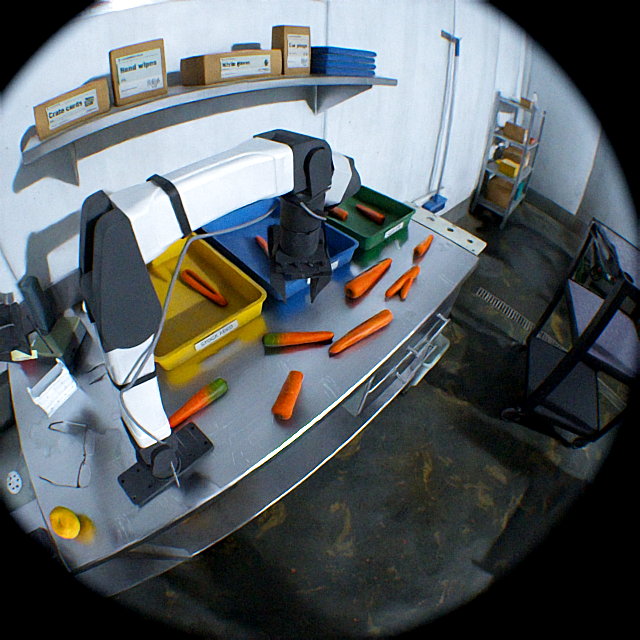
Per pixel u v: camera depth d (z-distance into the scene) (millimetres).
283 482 1052
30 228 598
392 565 923
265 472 1081
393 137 1438
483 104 2005
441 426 1409
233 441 542
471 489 1137
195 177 261
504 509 1016
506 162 2524
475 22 1291
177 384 627
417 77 1282
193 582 861
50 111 353
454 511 1071
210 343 692
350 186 420
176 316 760
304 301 804
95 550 343
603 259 802
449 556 906
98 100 408
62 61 416
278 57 613
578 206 2794
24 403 542
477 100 1888
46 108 343
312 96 987
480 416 1422
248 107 863
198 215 281
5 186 487
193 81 564
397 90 1249
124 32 474
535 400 1157
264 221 1073
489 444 1296
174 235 270
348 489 1214
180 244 936
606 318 740
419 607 736
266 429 562
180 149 804
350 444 1377
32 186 549
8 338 429
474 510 1053
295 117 1001
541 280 2246
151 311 270
